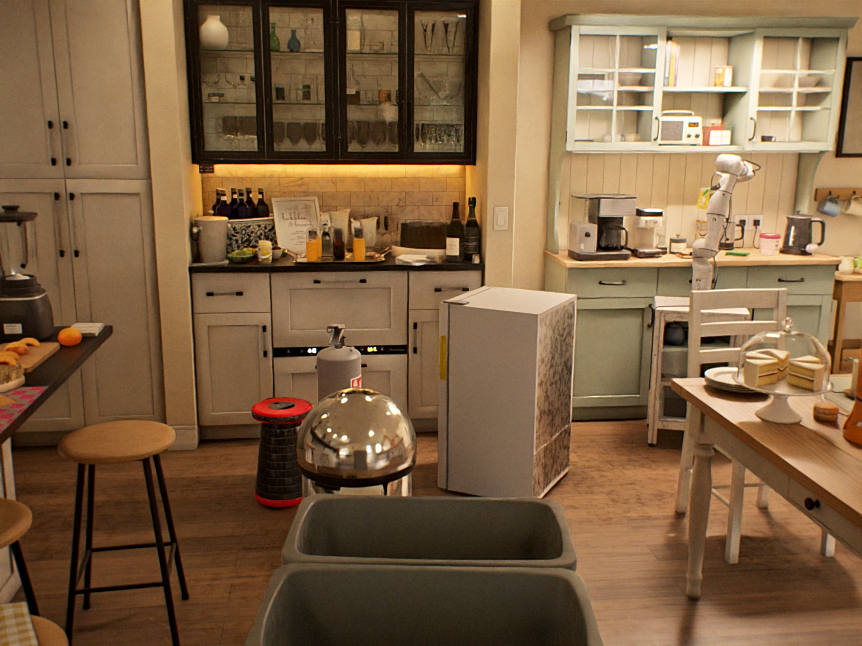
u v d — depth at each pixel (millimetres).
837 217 5264
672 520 3659
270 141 4459
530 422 3652
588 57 4855
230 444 4482
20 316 2728
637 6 4857
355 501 1736
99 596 3047
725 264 4714
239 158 4459
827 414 2592
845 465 2268
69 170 4109
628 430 4733
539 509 1723
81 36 3998
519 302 3774
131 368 4350
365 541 1754
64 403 4349
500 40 4166
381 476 2661
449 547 1755
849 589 3138
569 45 4546
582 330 4736
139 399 4389
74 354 2627
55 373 2428
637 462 4284
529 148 4955
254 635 1270
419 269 4384
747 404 2756
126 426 2801
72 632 2660
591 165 4988
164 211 4152
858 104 5116
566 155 4958
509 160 4294
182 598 3024
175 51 4014
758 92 4944
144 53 3993
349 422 2656
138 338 4322
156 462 2842
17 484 3982
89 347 2713
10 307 2723
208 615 2930
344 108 4473
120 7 3991
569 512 3723
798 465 2264
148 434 2730
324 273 4355
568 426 4055
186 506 3757
